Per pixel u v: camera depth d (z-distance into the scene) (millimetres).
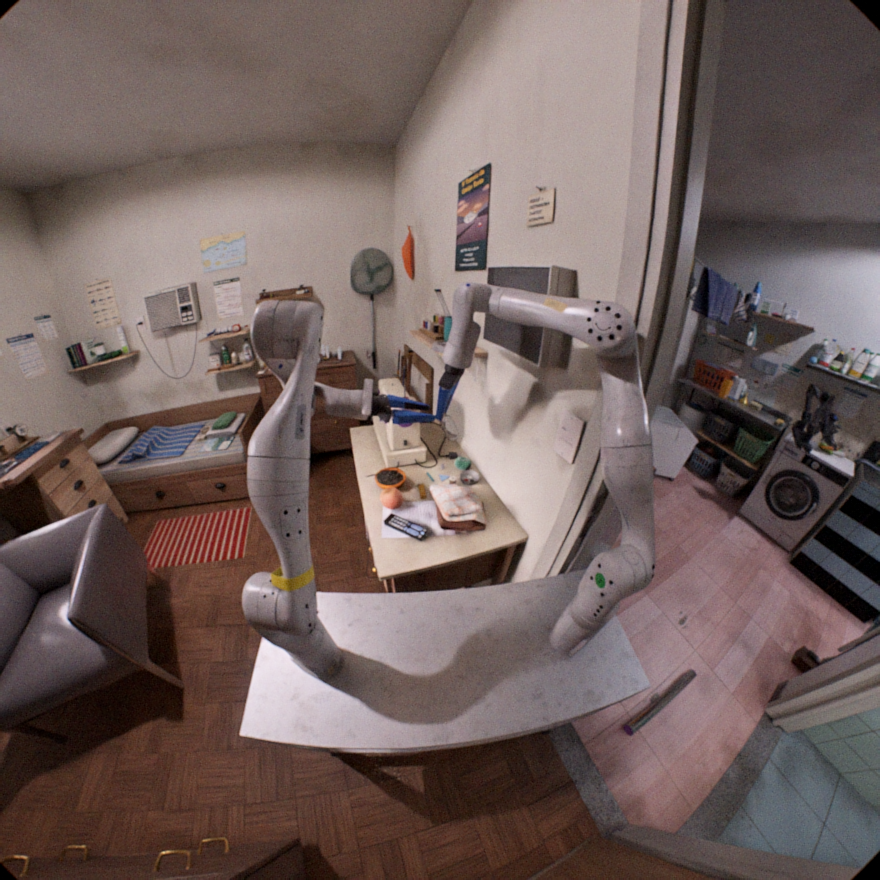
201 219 1491
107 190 1050
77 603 487
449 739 383
